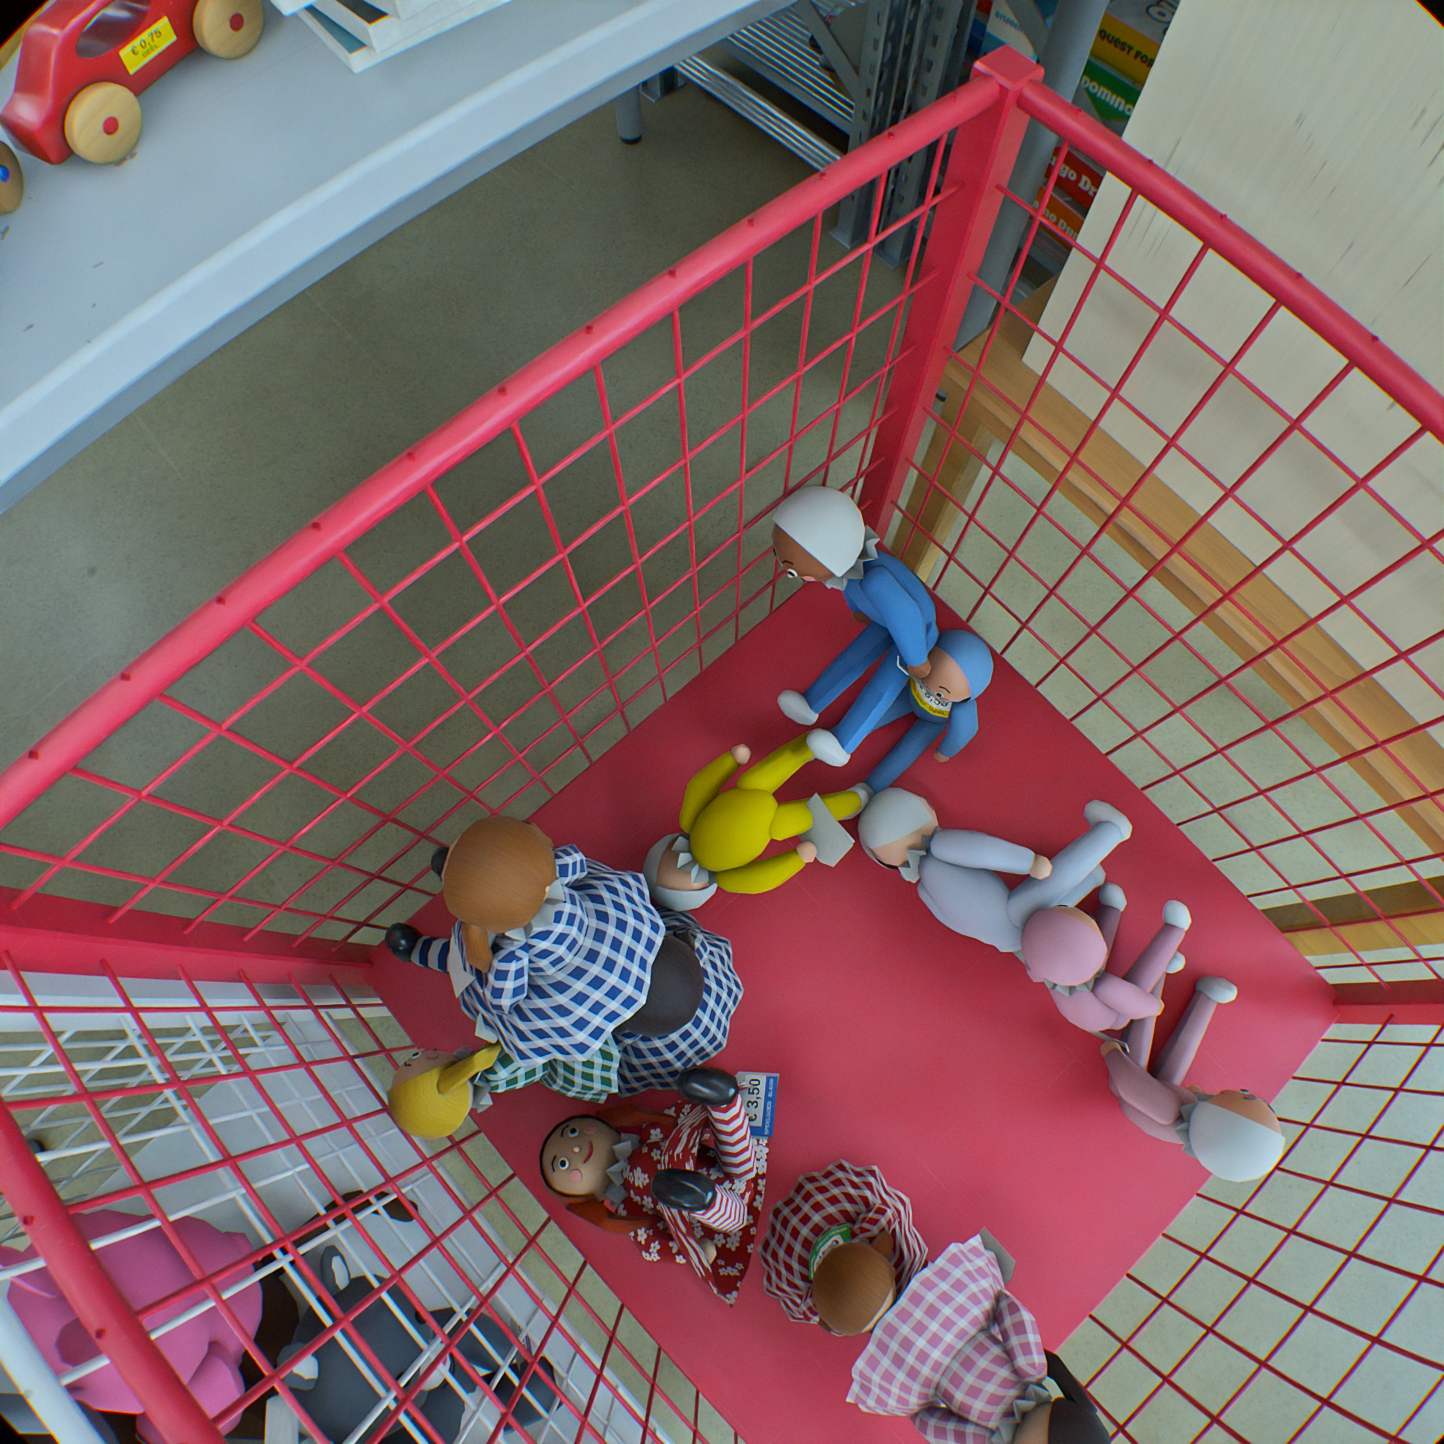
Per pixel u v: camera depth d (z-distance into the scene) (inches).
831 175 13.02
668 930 24.21
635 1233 20.92
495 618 41.45
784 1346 22.45
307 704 40.12
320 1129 16.32
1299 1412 31.26
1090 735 39.96
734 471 43.92
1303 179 15.01
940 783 27.11
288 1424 11.93
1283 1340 16.26
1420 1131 34.66
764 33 46.46
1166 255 18.68
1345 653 22.16
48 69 10.44
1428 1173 34.10
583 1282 33.14
